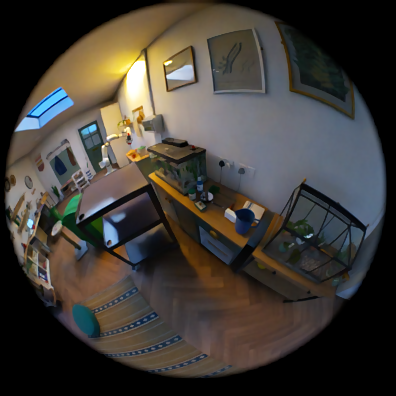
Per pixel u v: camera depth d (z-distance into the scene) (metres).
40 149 1.274
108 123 2.457
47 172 1.852
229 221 0.816
